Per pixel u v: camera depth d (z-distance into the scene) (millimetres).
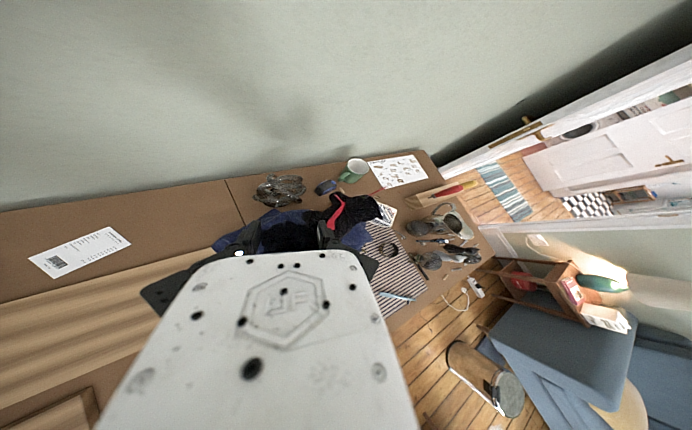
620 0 307
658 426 1029
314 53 225
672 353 909
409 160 716
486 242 699
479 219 1853
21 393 235
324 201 515
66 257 303
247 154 403
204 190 415
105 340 275
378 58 264
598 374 820
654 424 1039
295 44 208
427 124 569
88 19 140
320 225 168
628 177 2062
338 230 216
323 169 554
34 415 234
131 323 291
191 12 155
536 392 1088
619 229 1002
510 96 563
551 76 516
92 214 334
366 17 204
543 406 1088
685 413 928
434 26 242
